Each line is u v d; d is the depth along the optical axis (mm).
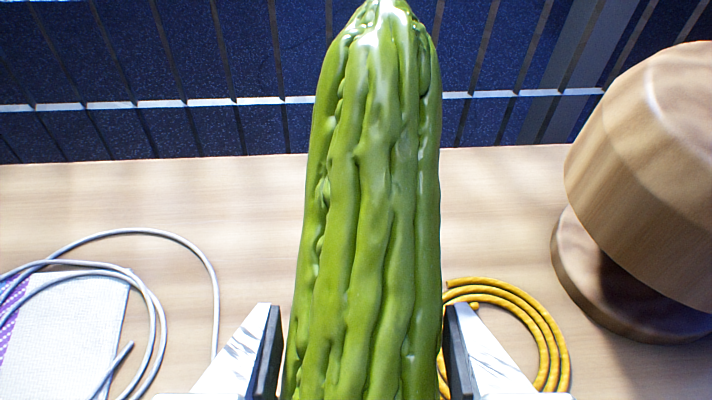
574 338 378
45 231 418
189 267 402
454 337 107
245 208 438
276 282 397
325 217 114
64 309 376
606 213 316
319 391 103
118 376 351
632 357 371
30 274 391
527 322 379
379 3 115
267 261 408
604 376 362
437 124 114
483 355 99
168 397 86
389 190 105
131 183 449
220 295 389
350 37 114
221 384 93
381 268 104
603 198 316
